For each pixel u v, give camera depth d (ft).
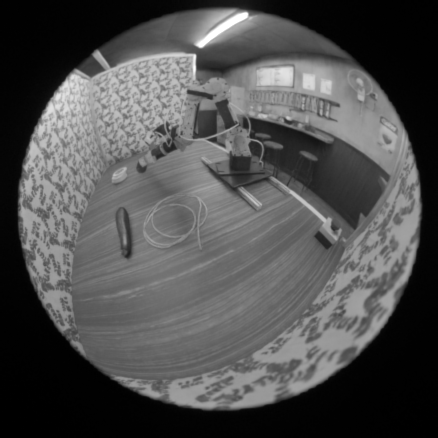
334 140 3.421
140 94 1.899
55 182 0.571
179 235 1.115
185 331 0.537
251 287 0.783
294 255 0.941
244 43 2.068
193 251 1.004
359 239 0.647
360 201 3.143
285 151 6.342
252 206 1.385
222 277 0.849
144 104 2.178
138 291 0.705
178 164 2.197
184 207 1.377
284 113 5.053
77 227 1.013
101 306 0.497
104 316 0.440
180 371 0.269
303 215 1.278
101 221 1.192
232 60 4.441
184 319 0.604
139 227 1.163
